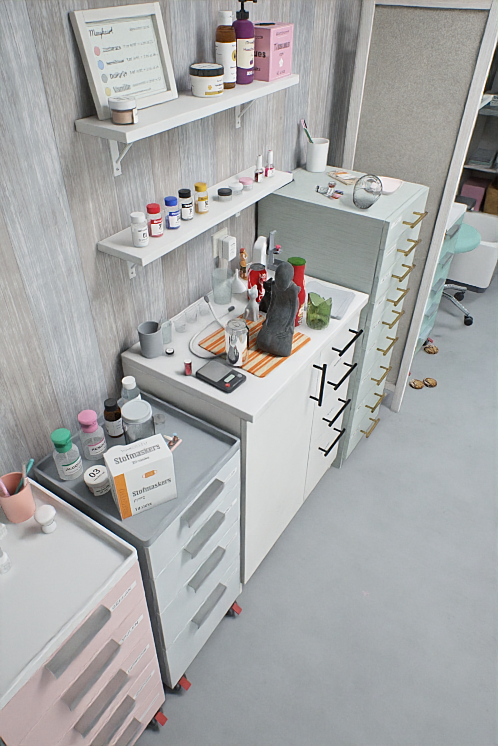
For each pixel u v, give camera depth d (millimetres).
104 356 1519
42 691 1029
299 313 1631
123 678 1259
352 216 1718
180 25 1328
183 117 1230
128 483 1173
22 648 1014
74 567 1140
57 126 1140
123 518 1231
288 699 1673
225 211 1504
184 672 1731
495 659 1774
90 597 1089
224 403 1394
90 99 1185
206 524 1394
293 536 2120
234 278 1904
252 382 1455
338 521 2176
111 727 1312
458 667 1753
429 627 1850
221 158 1649
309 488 2149
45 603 1080
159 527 1188
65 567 1140
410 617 1875
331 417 2049
